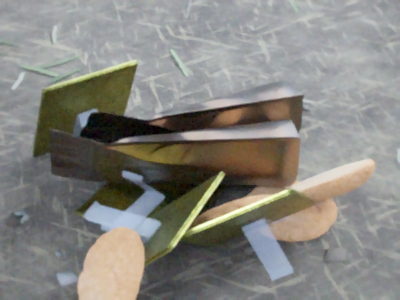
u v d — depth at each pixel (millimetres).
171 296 826
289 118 945
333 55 1171
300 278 844
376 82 1118
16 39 1207
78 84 923
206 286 836
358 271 852
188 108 901
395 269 854
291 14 1261
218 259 865
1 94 1099
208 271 852
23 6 1282
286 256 868
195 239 802
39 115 933
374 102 1082
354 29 1226
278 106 934
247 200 837
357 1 1292
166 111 884
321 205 904
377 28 1228
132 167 879
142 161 847
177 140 831
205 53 1176
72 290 833
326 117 1057
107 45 1193
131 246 771
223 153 857
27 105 1079
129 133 884
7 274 850
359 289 833
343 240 886
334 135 1028
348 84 1115
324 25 1235
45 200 937
